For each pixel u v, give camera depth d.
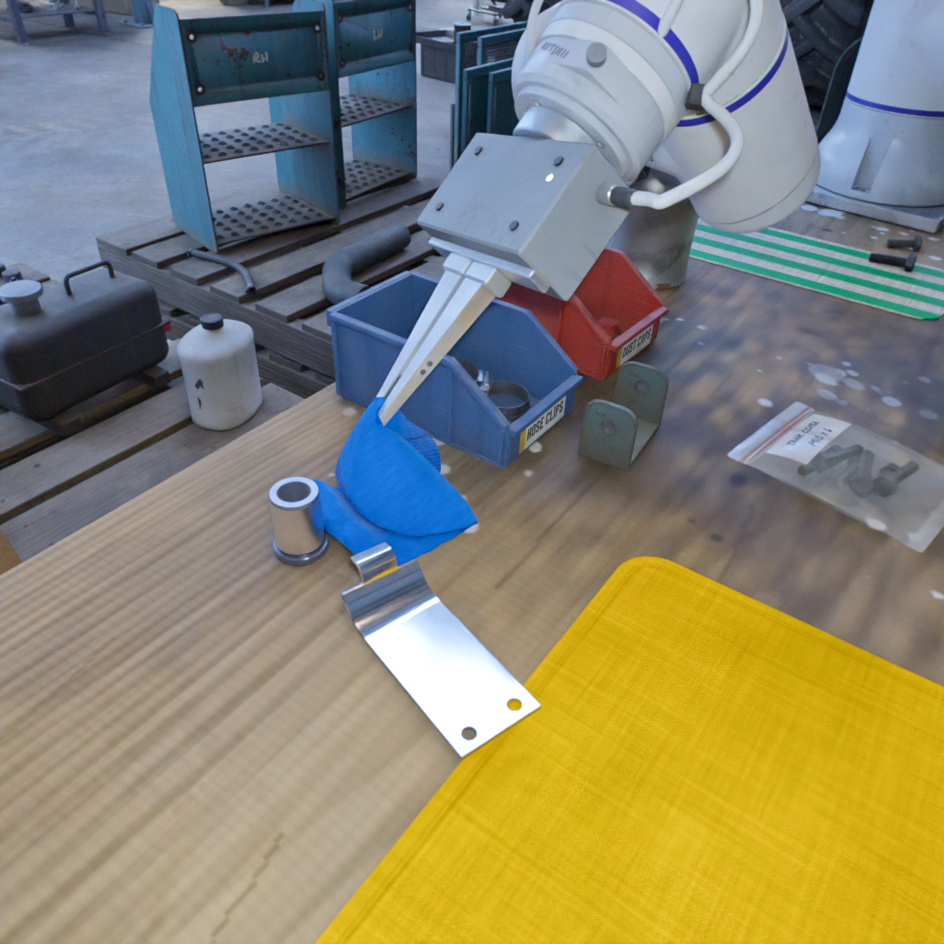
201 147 2.222
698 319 0.771
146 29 6.904
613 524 0.519
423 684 0.403
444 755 0.377
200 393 1.502
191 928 0.311
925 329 0.774
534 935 0.311
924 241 0.975
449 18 8.203
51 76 5.272
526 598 0.462
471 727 0.383
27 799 0.351
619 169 0.463
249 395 1.566
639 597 0.462
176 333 2.304
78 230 3.109
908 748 0.387
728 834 0.348
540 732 0.386
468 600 0.459
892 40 0.959
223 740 0.379
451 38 5.837
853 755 0.382
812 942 0.313
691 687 0.411
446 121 4.737
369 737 0.383
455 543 0.497
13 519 1.322
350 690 0.405
